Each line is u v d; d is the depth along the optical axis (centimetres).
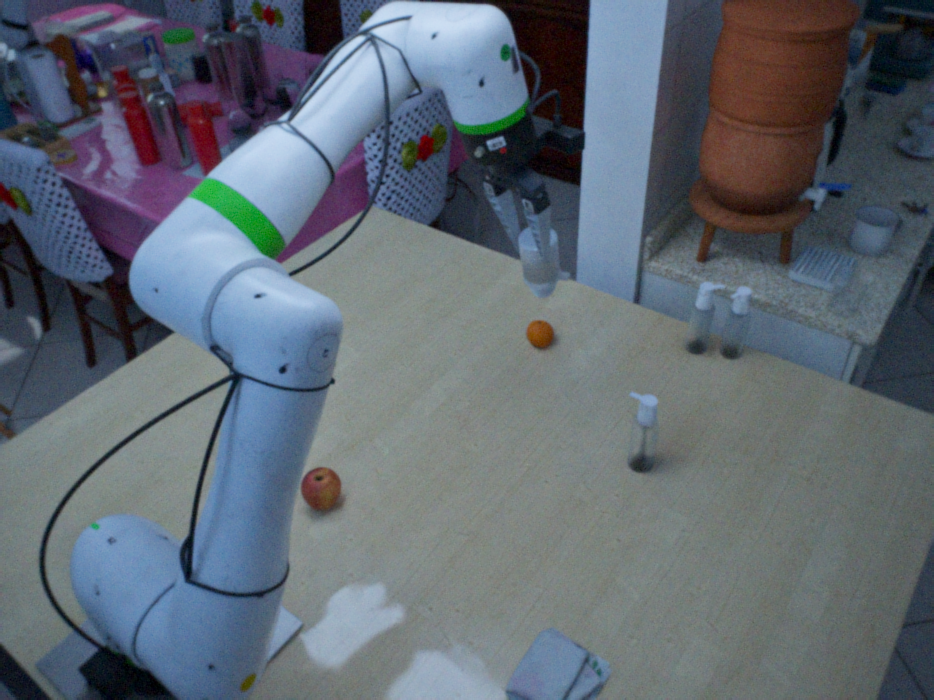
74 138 266.7
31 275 296.0
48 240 238.7
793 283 163.4
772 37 134.3
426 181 253.1
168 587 92.2
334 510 131.8
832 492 129.5
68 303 324.1
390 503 132.3
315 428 84.0
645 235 169.6
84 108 282.9
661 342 160.7
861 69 236.4
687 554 121.8
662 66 144.4
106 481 139.2
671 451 138.1
